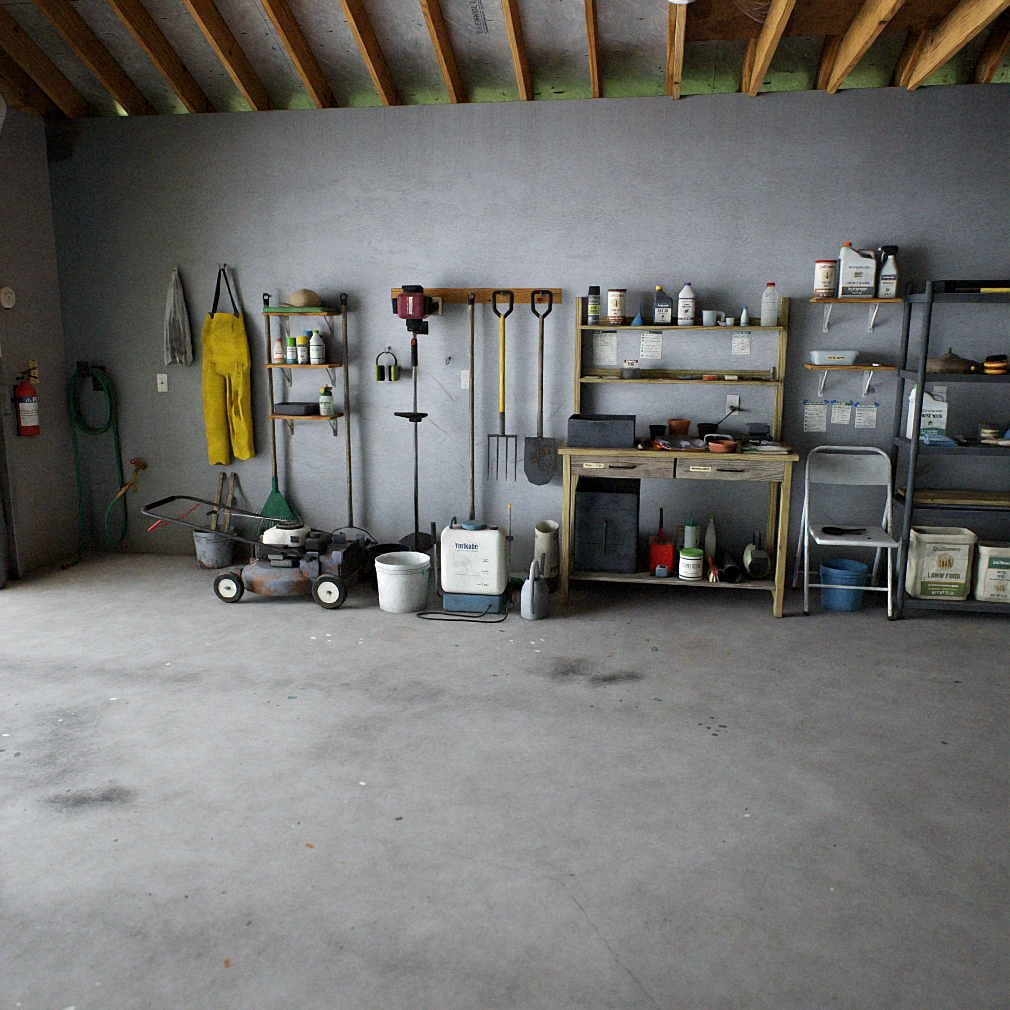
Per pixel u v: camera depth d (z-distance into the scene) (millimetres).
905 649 4340
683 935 2323
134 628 4592
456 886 2520
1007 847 2715
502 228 5237
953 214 4811
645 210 5080
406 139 5234
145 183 5561
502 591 4812
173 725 3505
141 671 4036
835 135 4836
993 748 3342
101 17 4956
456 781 3090
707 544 5198
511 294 5230
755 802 2963
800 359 5091
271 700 3736
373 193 5328
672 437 5007
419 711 3637
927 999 2108
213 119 5409
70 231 5709
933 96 4719
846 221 4910
